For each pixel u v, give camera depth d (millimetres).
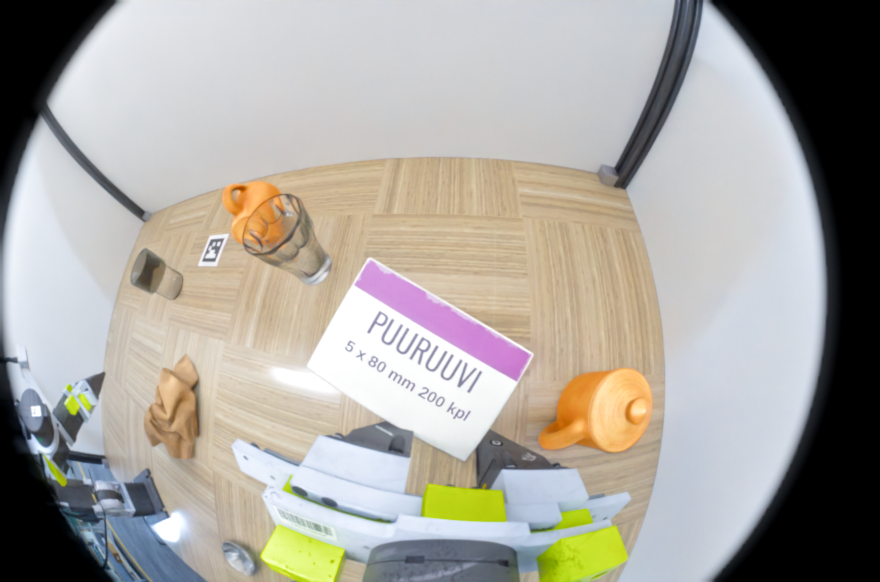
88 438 227
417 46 230
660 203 256
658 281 276
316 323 339
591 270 311
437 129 362
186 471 271
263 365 327
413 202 388
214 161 416
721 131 90
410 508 72
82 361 298
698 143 141
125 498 160
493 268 332
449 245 353
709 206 152
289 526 67
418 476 254
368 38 219
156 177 423
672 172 213
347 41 222
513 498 79
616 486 201
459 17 183
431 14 183
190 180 462
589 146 323
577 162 362
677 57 89
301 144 400
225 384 324
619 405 166
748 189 76
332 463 88
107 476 819
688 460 137
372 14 185
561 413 236
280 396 308
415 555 51
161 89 202
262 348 337
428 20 192
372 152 420
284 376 318
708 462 100
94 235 357
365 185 416
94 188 311
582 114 272
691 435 150
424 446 267
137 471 265
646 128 222
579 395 212
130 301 448
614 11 99
